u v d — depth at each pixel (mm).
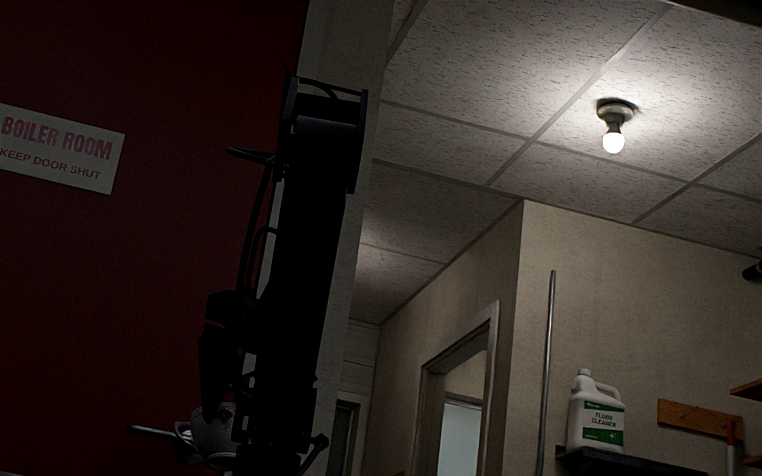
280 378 1070
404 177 4200
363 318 5773
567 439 3799
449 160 4012
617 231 4244
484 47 3312
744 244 4254
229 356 1248
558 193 4115
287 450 1048
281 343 1065
